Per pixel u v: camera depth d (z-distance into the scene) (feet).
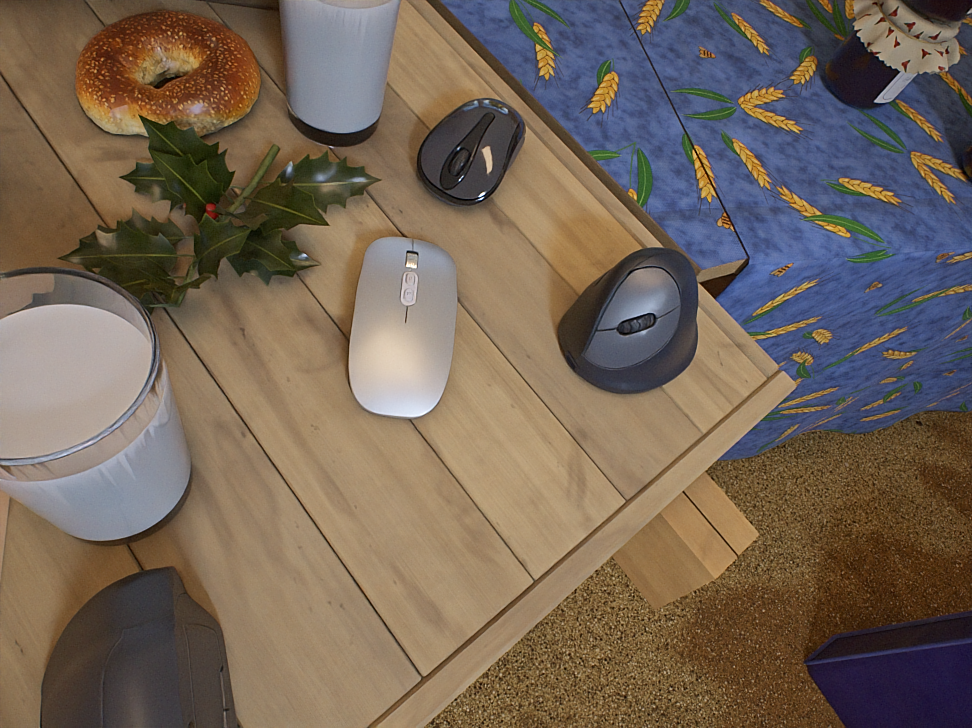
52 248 1.166
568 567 1.123
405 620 1.021
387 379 1.154
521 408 1.245
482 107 1.412
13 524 0.954
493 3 1.800
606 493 1.206
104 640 0.778
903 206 1.822
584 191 1.559
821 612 3.965
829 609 3.987
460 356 1.266
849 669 3.486
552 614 3.573
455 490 1.138
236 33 1.415
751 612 3.856
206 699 0.803
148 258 1.130
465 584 1.069
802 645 3.838
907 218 1.801
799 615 3.921
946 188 1.913
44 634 0.902
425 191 1.437
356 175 1.325
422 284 1.226
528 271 1.403
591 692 3.435
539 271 1.410
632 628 3.643
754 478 4.294
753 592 3.918
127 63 1.302
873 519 4.370
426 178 1.410
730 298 1.723
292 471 1.086
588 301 1.247
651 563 1.356
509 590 1.081
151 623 0.795
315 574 1.021
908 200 1.841
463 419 1.205
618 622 3.640
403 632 1.013
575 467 1.215
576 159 1.601
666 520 1.291
